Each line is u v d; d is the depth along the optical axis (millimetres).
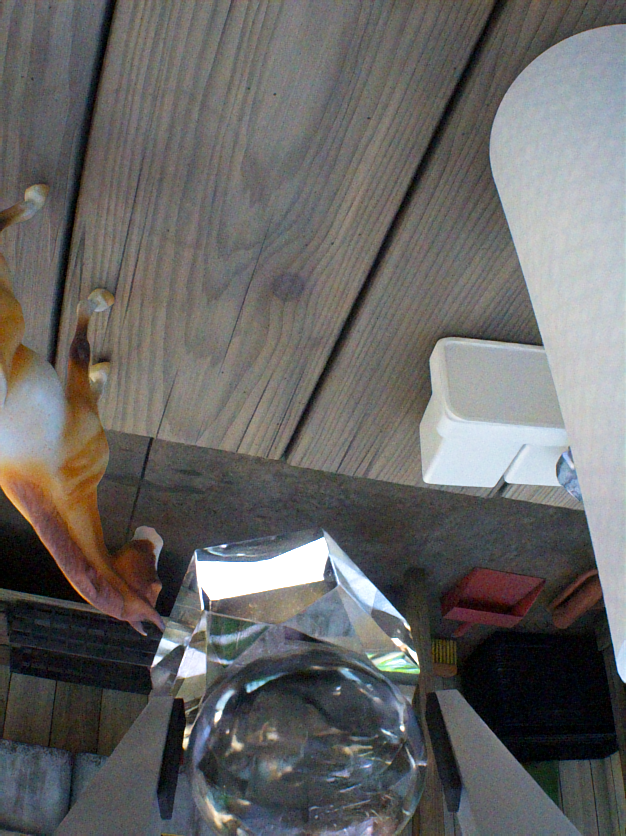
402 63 322
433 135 352
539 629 2621
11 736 2223
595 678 2556
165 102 335
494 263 404
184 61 321
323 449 513
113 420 491
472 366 431
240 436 503
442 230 389
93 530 351
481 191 371
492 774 141
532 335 441
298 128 347
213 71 325
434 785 1877
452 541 2185
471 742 152
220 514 2075
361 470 530
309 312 428
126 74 324
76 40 310
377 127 346
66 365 455
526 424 413
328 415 489
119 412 486
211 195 373
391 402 481
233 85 330
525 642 2602
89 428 355
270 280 412
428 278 411
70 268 404
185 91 331
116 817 130
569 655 2602
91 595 343
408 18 307
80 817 129
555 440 422
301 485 1984
